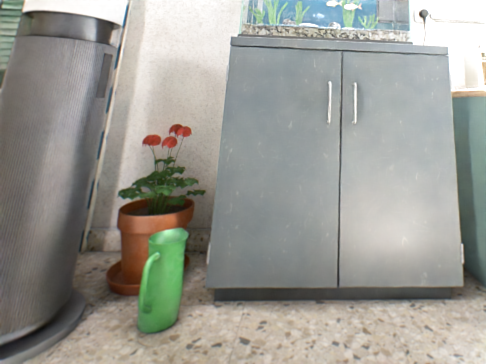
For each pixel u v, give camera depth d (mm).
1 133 783
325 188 978
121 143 1308
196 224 1260
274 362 717
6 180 757
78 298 886
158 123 1338
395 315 892
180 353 734
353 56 1084
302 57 1069
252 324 837
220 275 902
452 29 1544
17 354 689
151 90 1367
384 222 968
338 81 1059
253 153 985
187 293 961
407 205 985
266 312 887
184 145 1325
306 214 957
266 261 919
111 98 1285
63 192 813
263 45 1068
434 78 1088
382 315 890
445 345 786
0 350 698
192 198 1281
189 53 1417
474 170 1105
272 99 1029
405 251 954
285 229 943
